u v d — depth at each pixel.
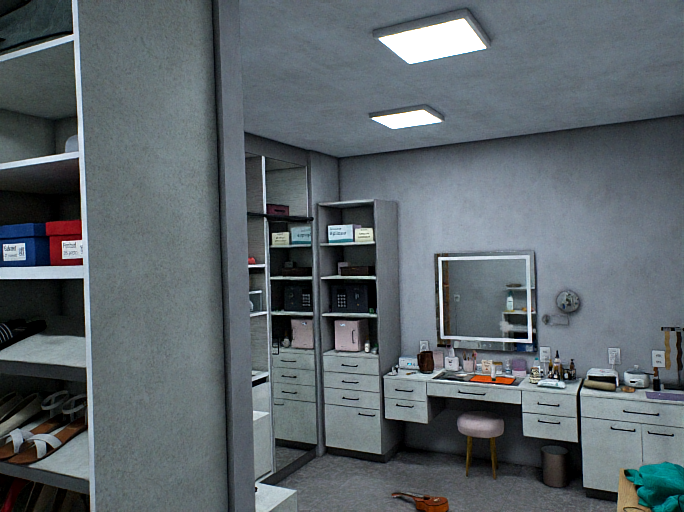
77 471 1.395
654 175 4.185
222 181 1.692
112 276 1.344
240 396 1.729
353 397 4.852
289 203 5.017
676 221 4.127
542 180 4.549
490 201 4.747
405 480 4.420
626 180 4.270
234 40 1.743
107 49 1.349
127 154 1.392
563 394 4.055
